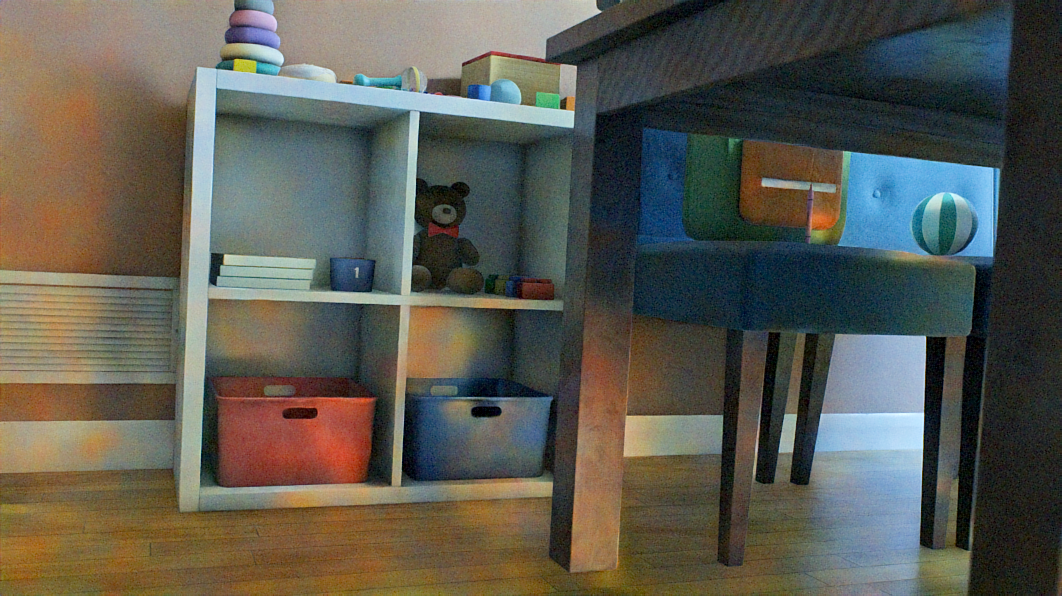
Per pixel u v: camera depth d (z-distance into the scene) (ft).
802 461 6.525
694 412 7.439
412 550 4.644
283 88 5.106
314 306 6.259
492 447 5.768
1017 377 2.204
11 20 5.591
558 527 4.544
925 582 4.593
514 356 6.756
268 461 5.293
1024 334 2.191
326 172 6.235
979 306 5.107
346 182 6.286
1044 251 2.150
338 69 6.291
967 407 5.189
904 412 8.199
